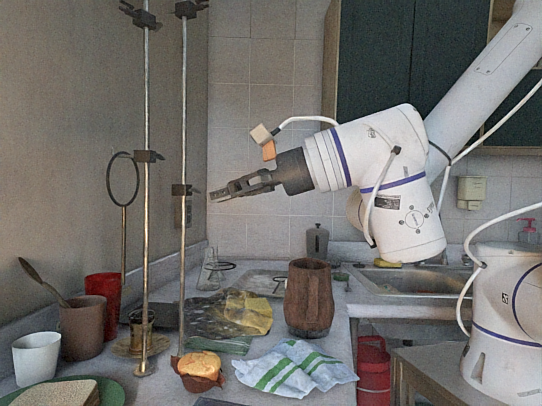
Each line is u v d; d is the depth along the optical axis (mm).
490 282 750
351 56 1480
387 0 1472
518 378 717
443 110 691
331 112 1551
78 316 778
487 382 746
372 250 1828
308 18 1784
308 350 772
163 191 1364
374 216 580
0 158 719
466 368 795
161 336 896
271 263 1759
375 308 1181
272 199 1823
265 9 1778
